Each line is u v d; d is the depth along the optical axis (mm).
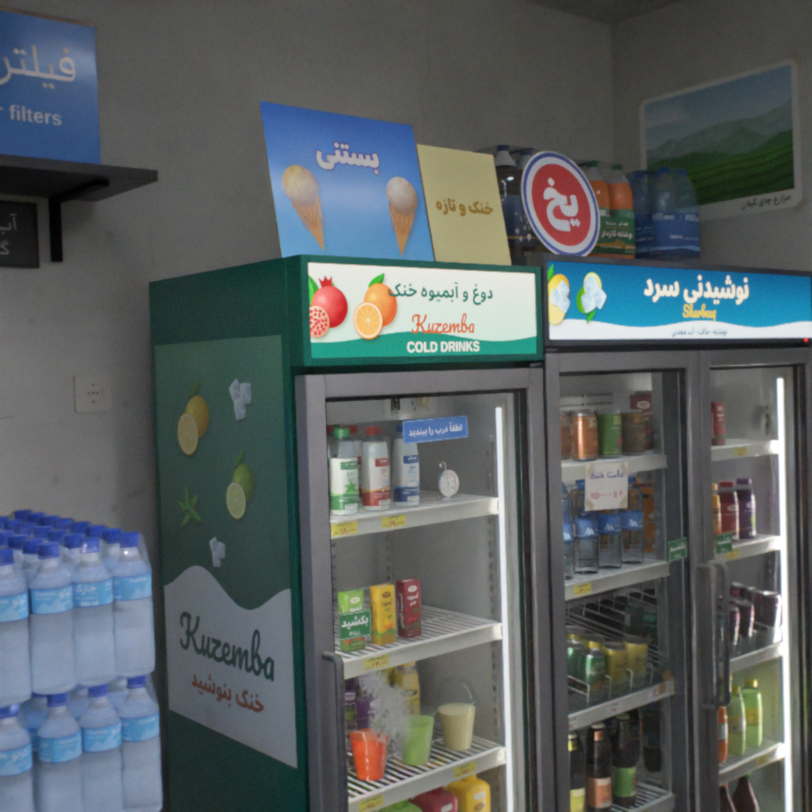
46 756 1602
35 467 2320
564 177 2499
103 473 2420
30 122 2032
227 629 2151
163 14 2509
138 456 2474
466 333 2160
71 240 2369
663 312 2576
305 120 2048
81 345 2385
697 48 3301
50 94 2055
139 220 2473
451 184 2266
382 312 2020
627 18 3489
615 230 3002
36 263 2307
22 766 1567
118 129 2439
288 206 1984
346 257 1960
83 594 1635
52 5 2339
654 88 3430
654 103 3431
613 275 2455
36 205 2306
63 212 2357
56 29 2062
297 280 1906
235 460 2097
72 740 1614
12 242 2273
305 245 1992
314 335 1920
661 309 2571
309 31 2775
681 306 2622
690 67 3323
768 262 3150
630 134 3510
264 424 2010
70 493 2370
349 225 2068
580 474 2516
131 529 2464
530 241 2753
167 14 2516
